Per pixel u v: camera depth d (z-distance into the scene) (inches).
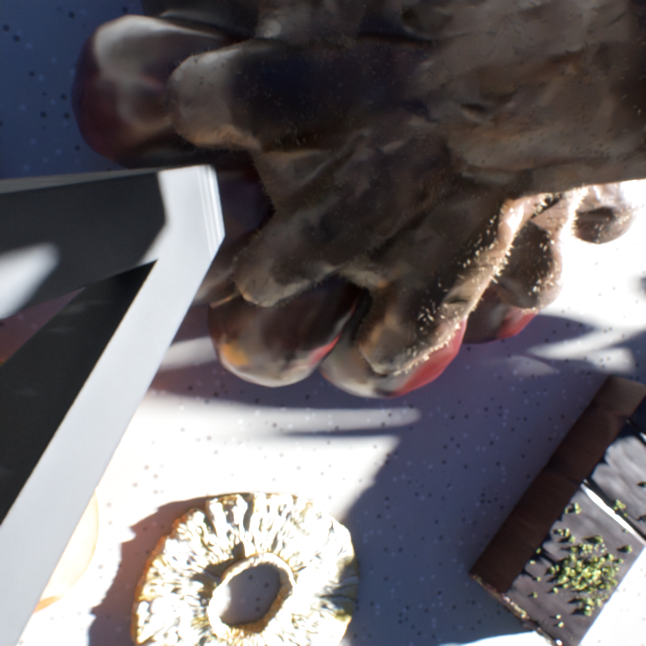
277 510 9.04
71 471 2.35
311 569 9.26
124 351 2.62
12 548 2.09
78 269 2.30
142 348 2.75
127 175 2.59
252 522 8.92
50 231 2.15
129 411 2.69
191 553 8.72
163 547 8.60
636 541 10.16
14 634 2.13
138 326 2.71
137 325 2.70
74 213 2.26
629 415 9.86
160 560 8.63
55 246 2.18
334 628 9.51
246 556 8.91
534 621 9.77
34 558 2.19
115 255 2.51
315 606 9.37
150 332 2.80
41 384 2.42
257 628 9.16
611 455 9.82
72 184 2.24
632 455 9.95
